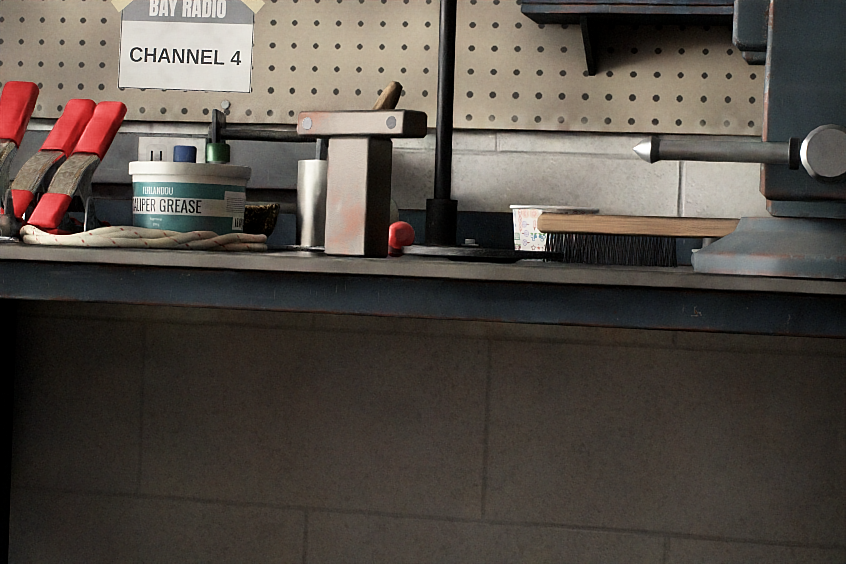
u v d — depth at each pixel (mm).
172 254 1351
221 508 2158
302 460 2135
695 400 2033
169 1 2143
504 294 1352
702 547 2033
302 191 1792
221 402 2156
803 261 1244
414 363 2104
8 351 2138
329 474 2128
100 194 2187
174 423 2170
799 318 1304
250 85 2122
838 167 1093
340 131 1445
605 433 2056
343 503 2124
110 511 2189
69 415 2199
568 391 2064
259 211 1791
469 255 1390
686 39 2011
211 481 2160
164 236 1469
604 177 2053
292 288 1388
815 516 2005
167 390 2171
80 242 1429
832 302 1299
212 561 2161
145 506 2179
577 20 2003
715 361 2028
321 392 2129
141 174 1684
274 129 2138
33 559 2212
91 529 2194
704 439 2031
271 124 2131
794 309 1305
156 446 2175
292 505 2138
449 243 1990
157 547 2176
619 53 2027
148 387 2176
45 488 2207
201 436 2162
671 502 2040
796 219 1278
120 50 2158
